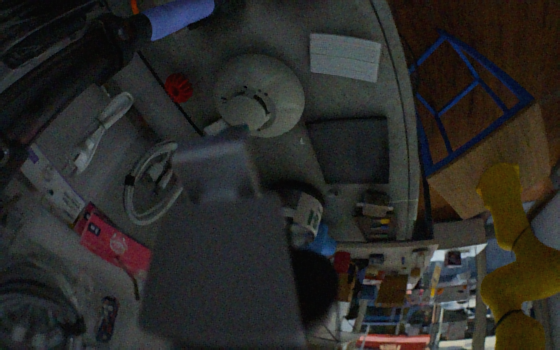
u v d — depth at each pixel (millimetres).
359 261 972
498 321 164
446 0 511
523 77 513
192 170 63
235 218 57
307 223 411
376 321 4028
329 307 51
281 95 249
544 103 495
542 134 203
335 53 208
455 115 1017
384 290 1089
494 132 302
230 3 161
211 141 64
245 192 71
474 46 611
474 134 1030
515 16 325
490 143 323
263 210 59
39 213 137
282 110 266
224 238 51
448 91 924
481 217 1634
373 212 399
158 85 360
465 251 1577
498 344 130
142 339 235
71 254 175
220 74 255
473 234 1525
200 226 55
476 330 987
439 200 1708
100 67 74
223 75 250
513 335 111
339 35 191
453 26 602
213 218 58
